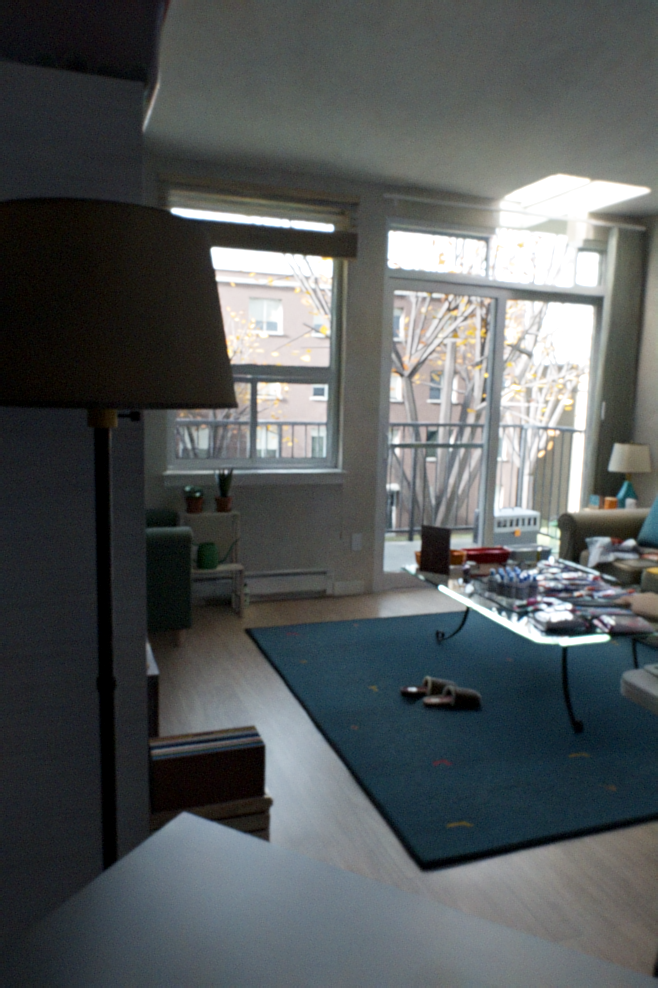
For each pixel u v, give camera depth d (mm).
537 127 3521
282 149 3959
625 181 4353
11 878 1271
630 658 3800
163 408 843
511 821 2305
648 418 5204
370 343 4688
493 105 3269
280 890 738
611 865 2114
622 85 3011
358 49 2767
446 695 3223
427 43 2702
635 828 2301
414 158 4051
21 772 1251
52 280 809
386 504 4932
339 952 657
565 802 2424
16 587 1206
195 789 2055
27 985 609
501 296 4997
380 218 4592
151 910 704
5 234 826
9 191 1121
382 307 4680
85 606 1248
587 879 2050
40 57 1164
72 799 1287
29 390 807
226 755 2071
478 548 4050
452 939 677
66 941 660
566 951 665
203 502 4475
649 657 3821
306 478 4661
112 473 1232
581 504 5526
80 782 1287
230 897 726
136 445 1238
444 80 3022
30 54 1407
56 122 1129
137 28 1295
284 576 4715
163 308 850
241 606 4313
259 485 4577
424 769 2623
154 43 1326
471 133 3633
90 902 712
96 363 812
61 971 626
